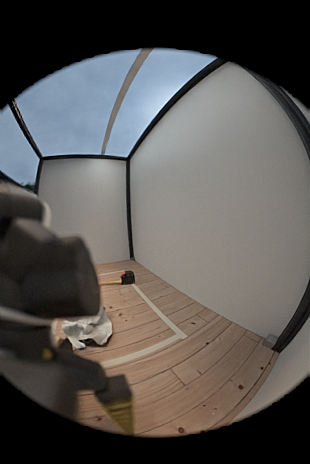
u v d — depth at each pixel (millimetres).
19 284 52
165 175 499
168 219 531
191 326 292
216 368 136
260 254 214
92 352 188
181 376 134
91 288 81
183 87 193
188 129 310
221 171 265
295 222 135
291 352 60
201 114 234
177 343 233
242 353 153
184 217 438
